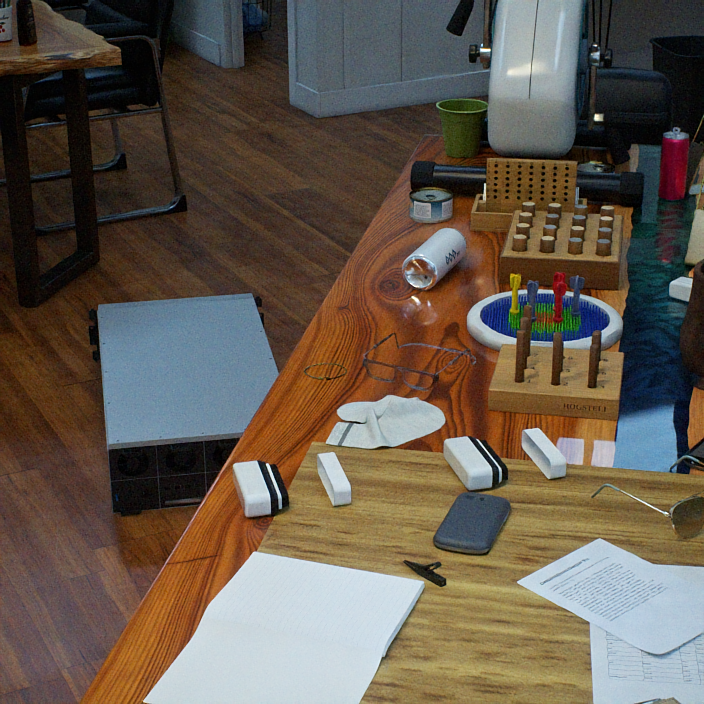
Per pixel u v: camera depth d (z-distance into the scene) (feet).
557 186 9.529
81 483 11.717
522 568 5.845
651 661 5.275
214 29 24.632
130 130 21.109
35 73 14.137
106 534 11.005
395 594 5.620
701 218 8.810
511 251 8.624
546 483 6.467
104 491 11.596
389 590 5.646
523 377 7.157
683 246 9.198
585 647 5.361
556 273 8.002
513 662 5.282
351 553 5.957
